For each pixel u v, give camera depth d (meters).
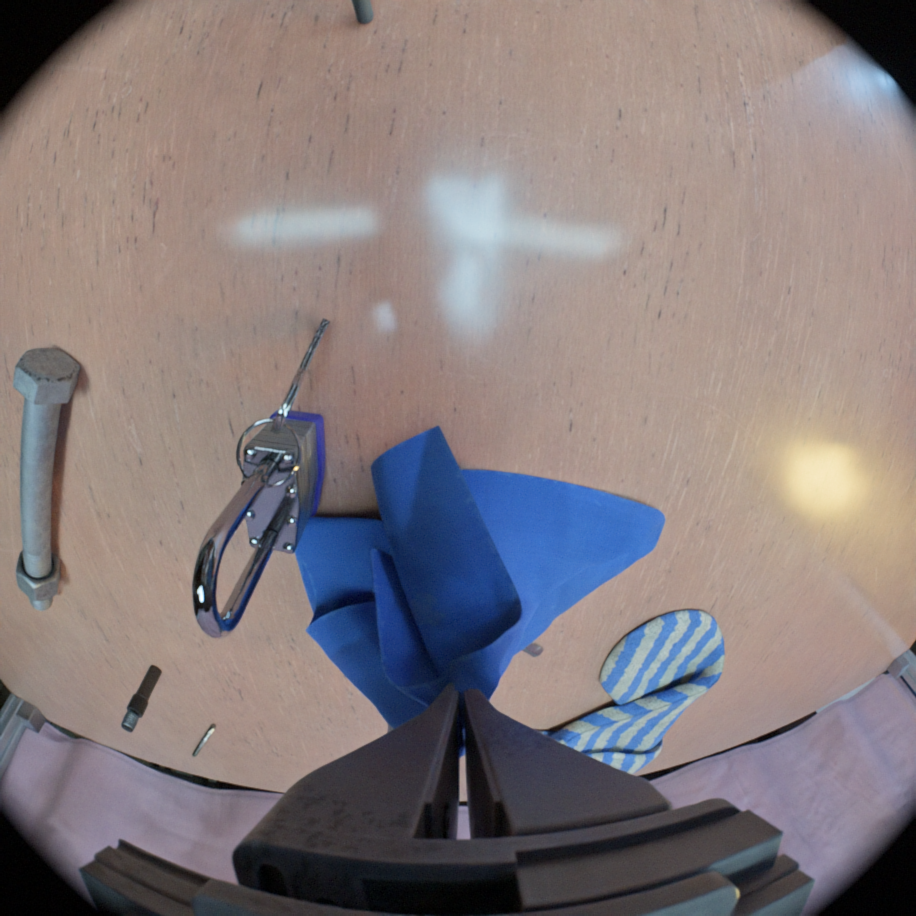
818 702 0.351
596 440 0.170
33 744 0.240
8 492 0.155
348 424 0.159
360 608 0.162
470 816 0.074
